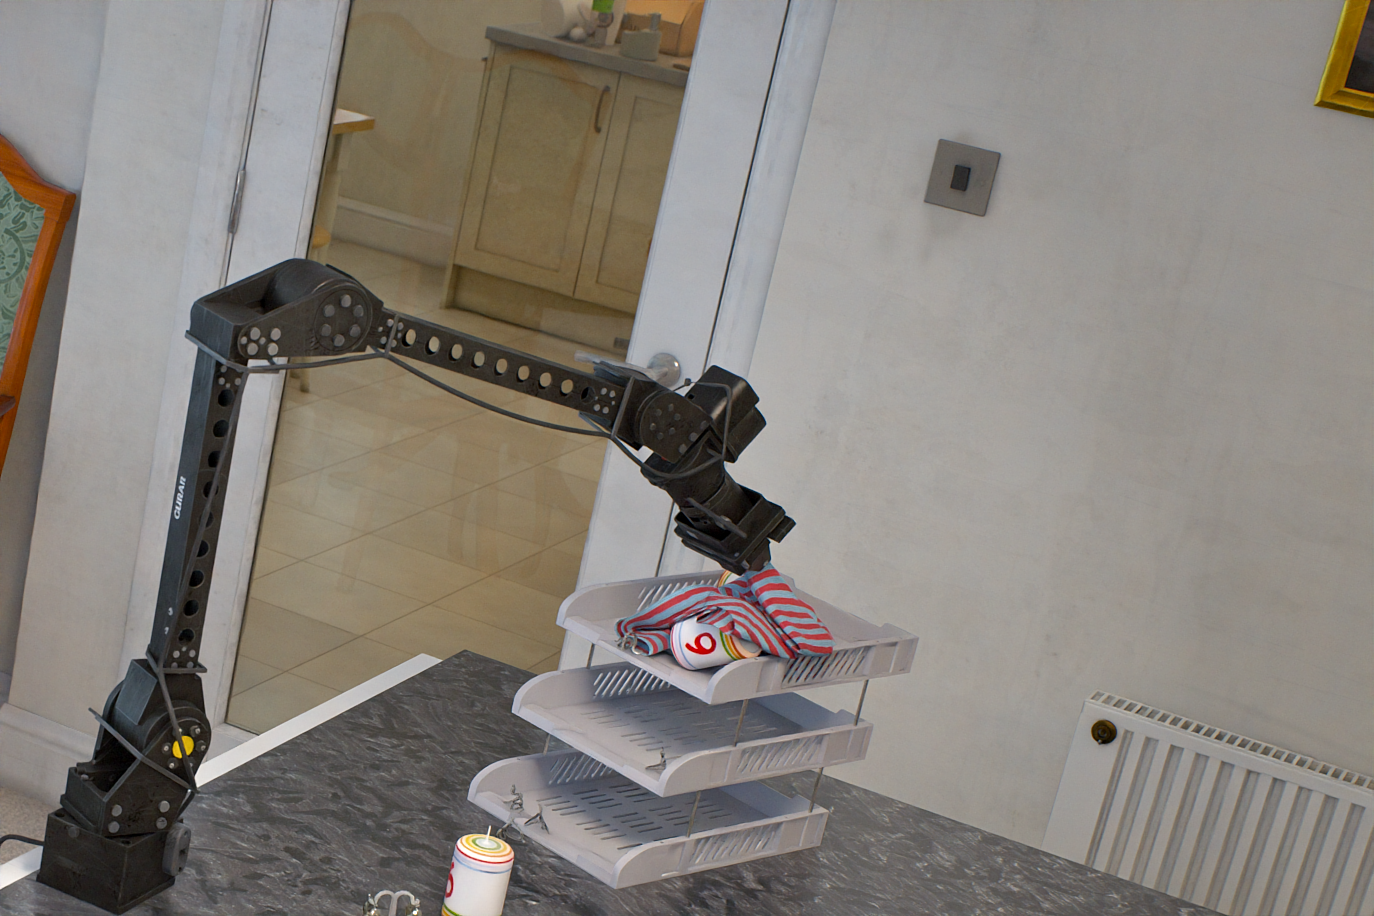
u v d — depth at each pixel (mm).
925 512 3819
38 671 4742
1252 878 3620
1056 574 3746
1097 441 3677
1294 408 3540
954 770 3883
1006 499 3757
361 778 2802
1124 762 3664
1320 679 3601
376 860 2618
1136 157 3569
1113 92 3565
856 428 3841
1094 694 3696
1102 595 3721
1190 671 3684
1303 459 3549
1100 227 3612
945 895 2767
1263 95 3474
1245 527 3605
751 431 2612
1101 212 3607
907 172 3723
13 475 4814
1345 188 3450
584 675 2823
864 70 3721
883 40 3699
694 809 2682
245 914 2461
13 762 4793
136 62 4367
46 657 4727
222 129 4298
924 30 3668
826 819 2826
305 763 2814
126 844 2398
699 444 2598
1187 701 3695
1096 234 3616
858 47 3718
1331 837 3549
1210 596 3648
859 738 2811
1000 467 3751
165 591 2384
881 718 3920
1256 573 3612
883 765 3935
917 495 3819
